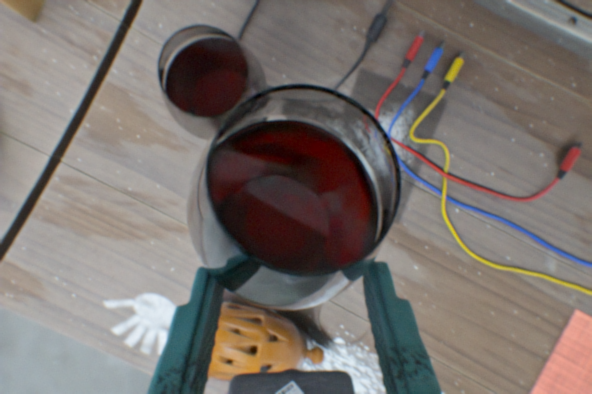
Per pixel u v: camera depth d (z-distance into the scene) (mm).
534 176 544
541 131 543
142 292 536
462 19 537
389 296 184
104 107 529
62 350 1334
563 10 510
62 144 540
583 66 542
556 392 550
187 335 169
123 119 530
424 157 541
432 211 543
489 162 543
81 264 534
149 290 537
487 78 540
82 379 1337
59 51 526
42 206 531
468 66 539
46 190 530
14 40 525
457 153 541
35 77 527
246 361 458
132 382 1341
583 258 549
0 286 532
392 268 543
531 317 549
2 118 527
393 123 530
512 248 546
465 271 546
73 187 531
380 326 173
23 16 512
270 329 474
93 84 536
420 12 535
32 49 526
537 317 549
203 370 170
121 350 538
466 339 548
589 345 550
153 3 527
